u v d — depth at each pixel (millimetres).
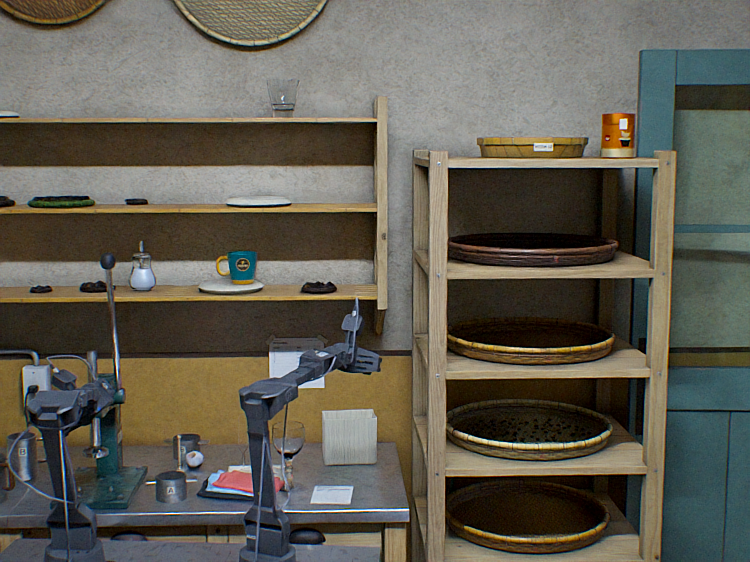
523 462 2626
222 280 2977
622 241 3078
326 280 3061
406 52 2974
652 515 2610
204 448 3079
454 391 3124
